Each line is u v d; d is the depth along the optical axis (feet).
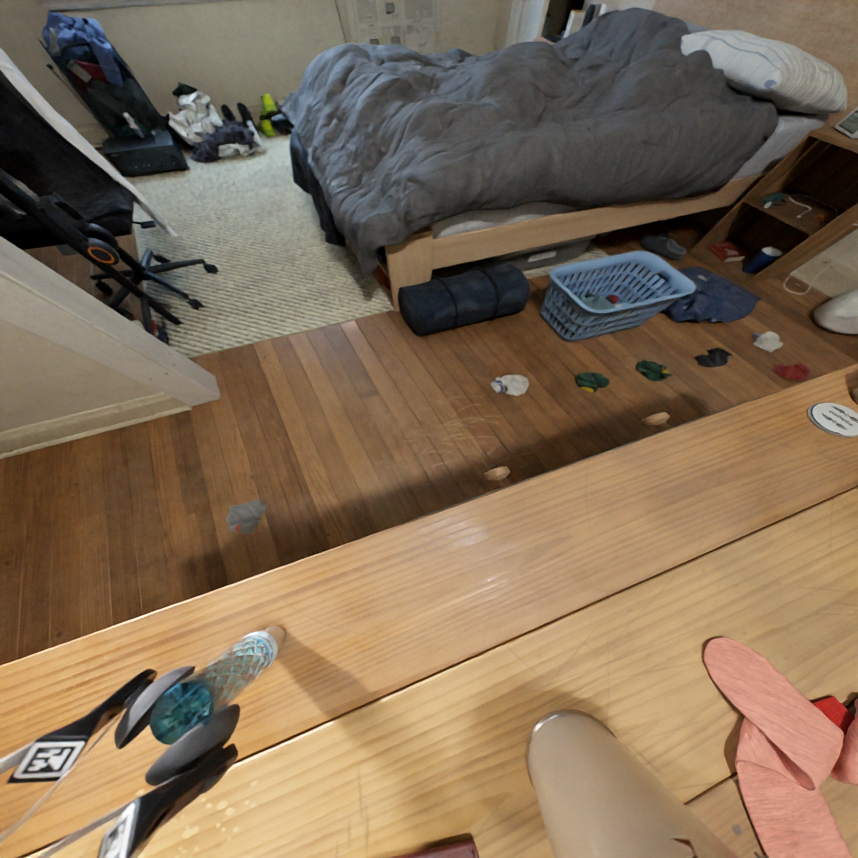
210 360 4.162
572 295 3.669
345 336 4.387
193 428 3.669
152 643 0.763
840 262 4.643
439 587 0.826
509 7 7.127
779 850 0.601
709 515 0.922
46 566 2.937
